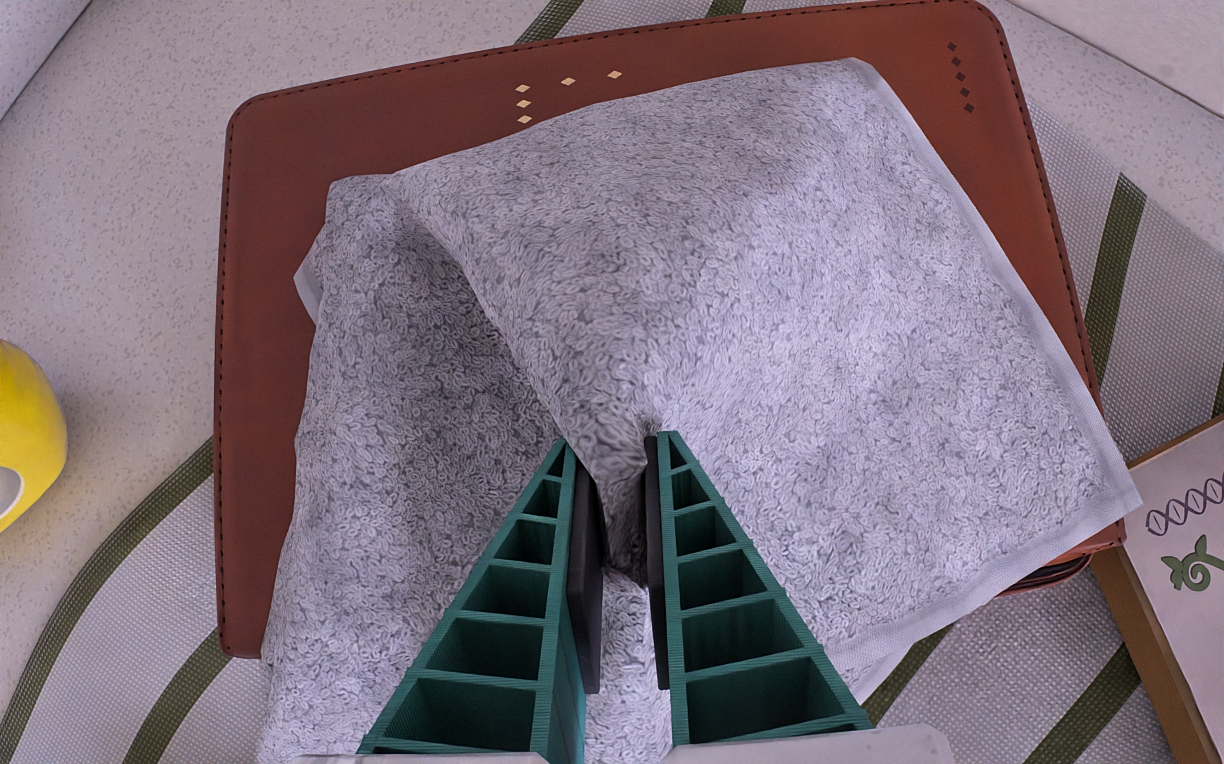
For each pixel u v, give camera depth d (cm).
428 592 17.6
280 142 22.6
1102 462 18.4
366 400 17.3
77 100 28.4
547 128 17.1
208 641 23.8
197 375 25.6
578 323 12.4
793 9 22.0
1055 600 21.8
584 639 10.2
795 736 7.1
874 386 17.3
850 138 18.5
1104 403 22.7
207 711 23.4
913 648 21.9
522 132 17.3
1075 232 23.7
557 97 22.0
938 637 21.9
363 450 17.3
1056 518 18.2
